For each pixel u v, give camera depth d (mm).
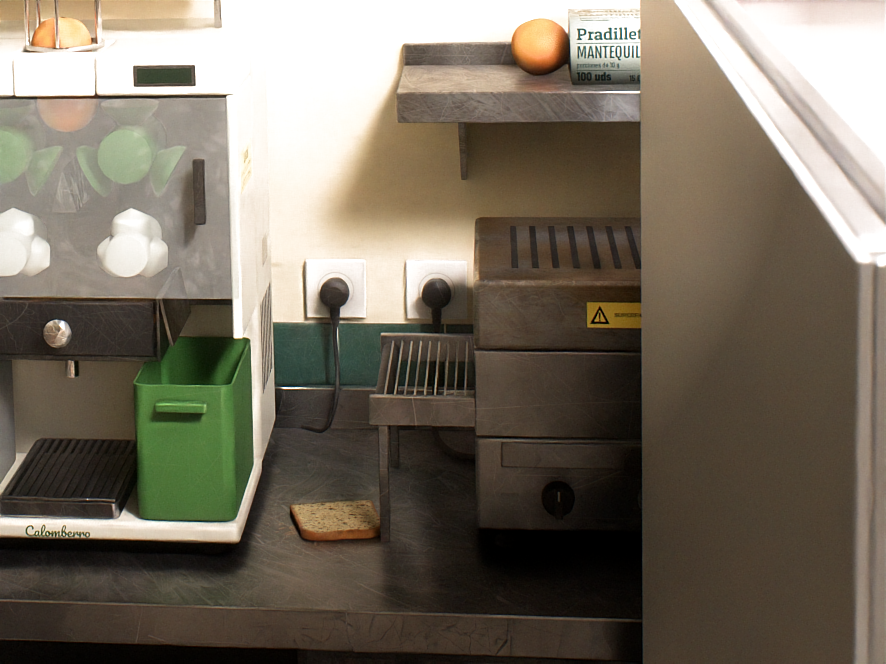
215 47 2573
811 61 2053
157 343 2573
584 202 2909
